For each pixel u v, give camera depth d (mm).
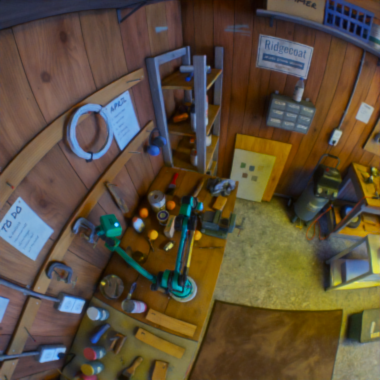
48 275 445
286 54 1044
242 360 1010
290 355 946
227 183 1258
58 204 545
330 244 1738
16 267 338
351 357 669
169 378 467
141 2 459
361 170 1376
